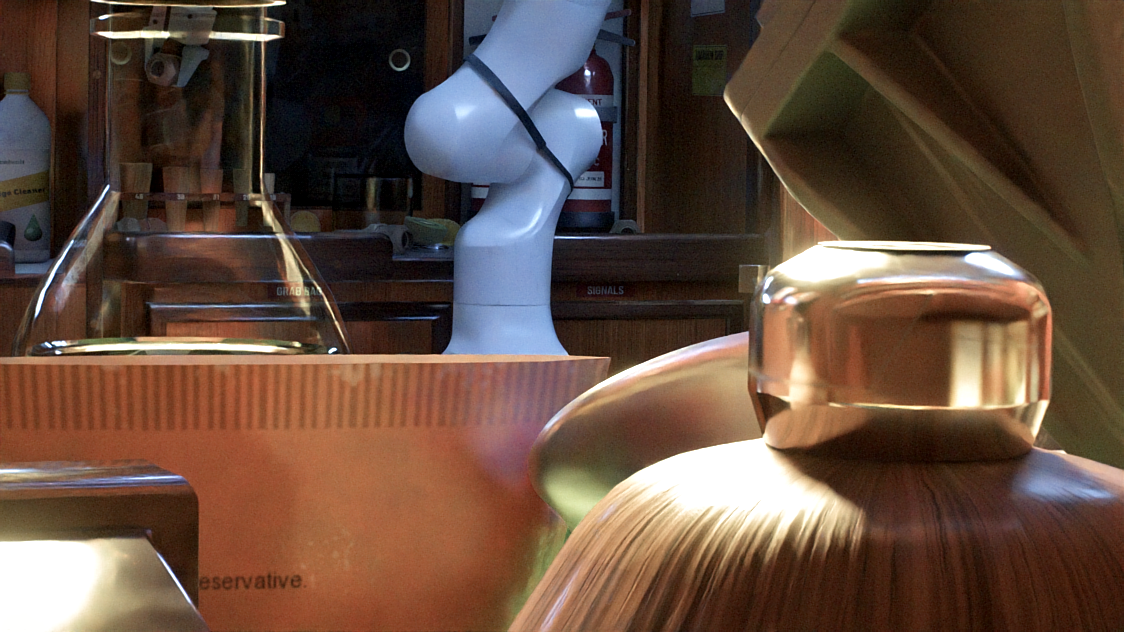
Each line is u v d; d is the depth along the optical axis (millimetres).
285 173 3806
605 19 3550
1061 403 353
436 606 291
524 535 296
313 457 286
